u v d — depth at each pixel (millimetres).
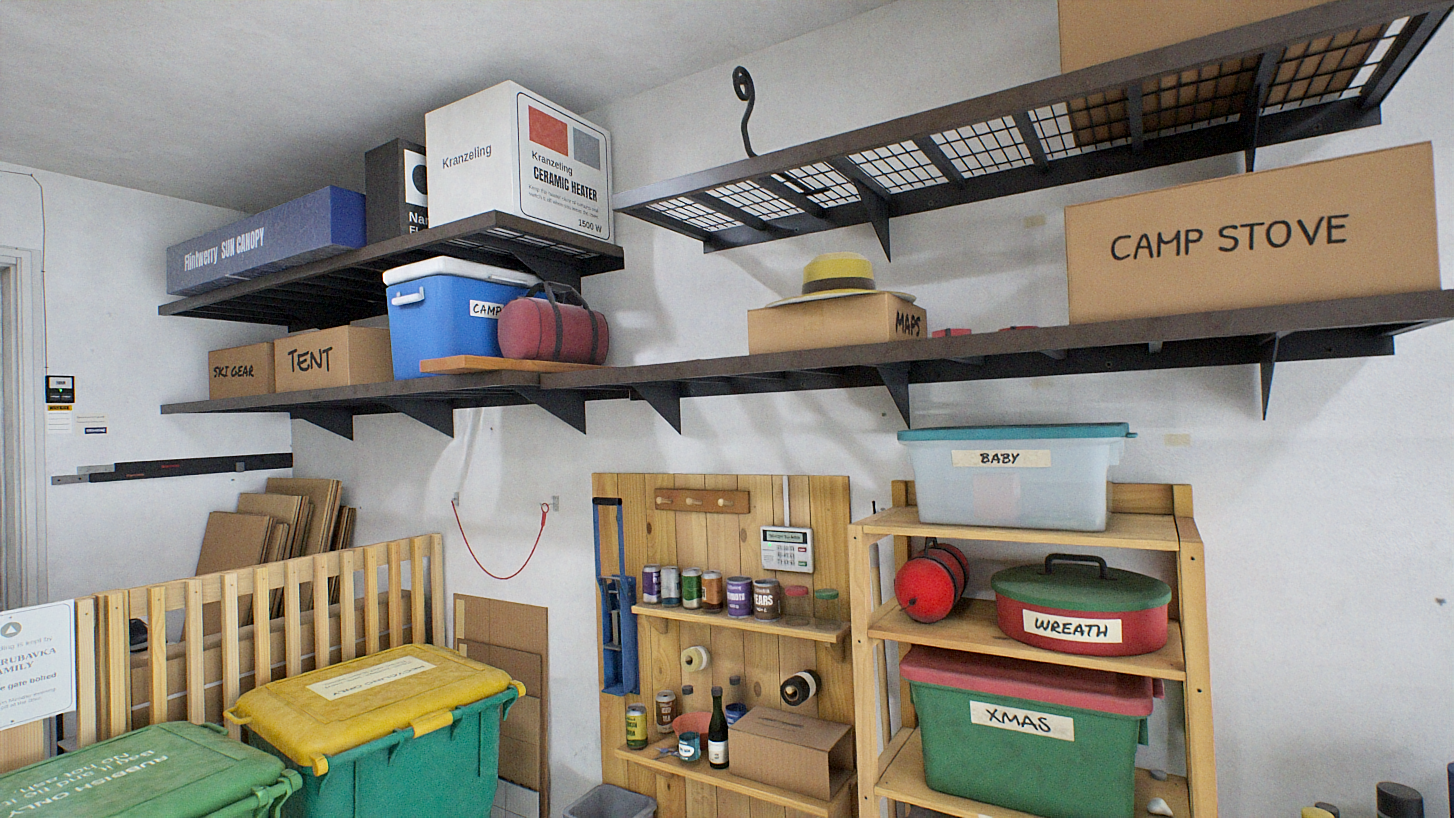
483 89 2316
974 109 1365
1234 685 1514
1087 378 1663
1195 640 1246
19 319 2759
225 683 2250
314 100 2347
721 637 2196
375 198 2272
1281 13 1162
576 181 2269
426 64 2143
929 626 1578
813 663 2027
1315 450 1441
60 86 2191
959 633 1520
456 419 2914
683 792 2277
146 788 1626
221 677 2323
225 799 1636
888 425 1924
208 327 3329
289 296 2904
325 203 2269
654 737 2198
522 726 2631
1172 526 1413
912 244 1886
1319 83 1354
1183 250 1227
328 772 1809
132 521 3051
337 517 3278
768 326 1672
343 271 2533
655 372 1825
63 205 2900
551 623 2622
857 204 1963
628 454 2419
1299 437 1454
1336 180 1115
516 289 2323
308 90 2277
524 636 2677
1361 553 1403
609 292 2462
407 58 2105
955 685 1478
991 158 1684
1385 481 1384
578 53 2114
